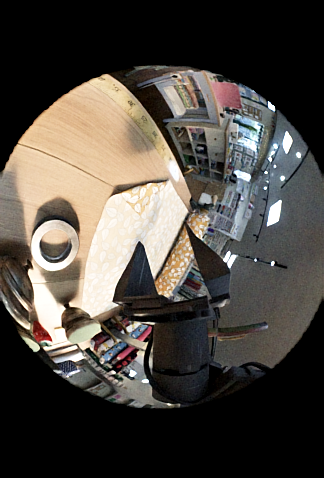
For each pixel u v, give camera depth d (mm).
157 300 76
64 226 111
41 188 66
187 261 559
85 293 211
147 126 142
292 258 720
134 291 105
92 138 89
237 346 755
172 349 54
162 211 364
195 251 90
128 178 191
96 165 124
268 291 1021
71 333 88
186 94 417
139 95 395
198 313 61
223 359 710
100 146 108
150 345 81
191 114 863
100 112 61
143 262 140
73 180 106
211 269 71
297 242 672
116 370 162
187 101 552
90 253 192
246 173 4558
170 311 64
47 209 88
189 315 67
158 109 710
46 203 83
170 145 1328
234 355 615
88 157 105
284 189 1199
